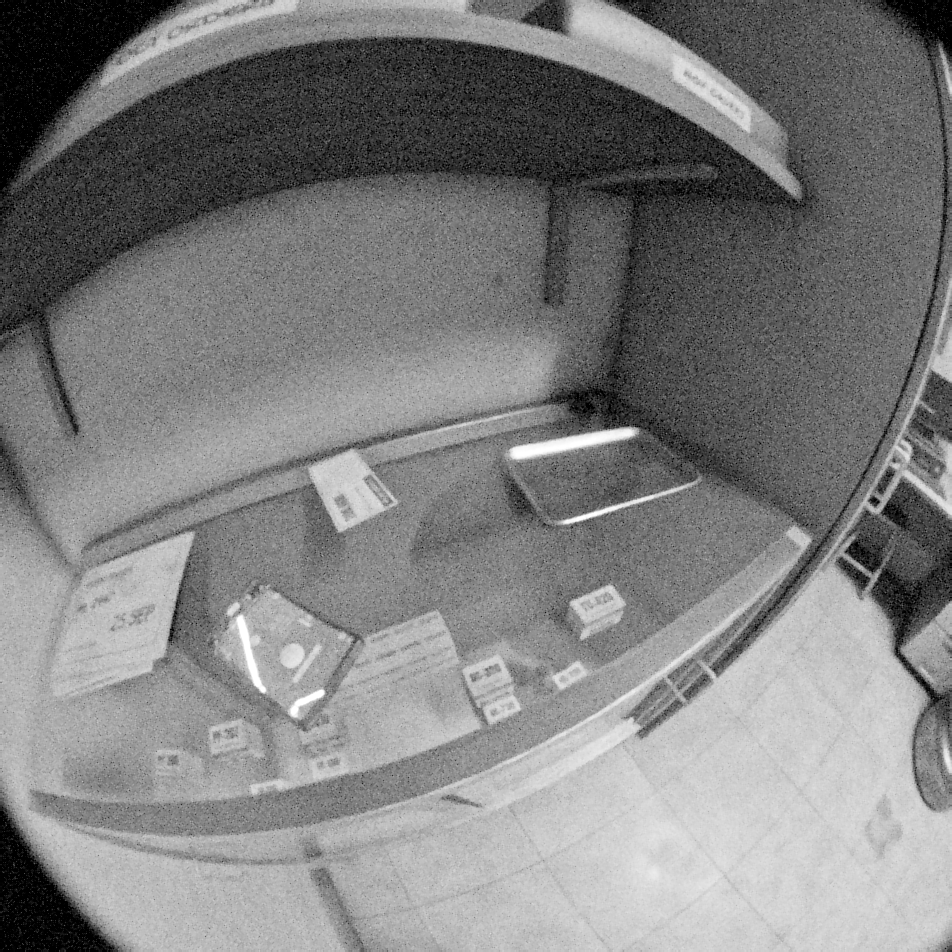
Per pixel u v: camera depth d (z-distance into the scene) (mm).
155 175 57
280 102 63
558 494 344
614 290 487
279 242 243
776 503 379
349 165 196
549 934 430
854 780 629
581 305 479
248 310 268
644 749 891
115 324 163
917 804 404
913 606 1107
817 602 1303
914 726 685
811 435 312
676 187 273
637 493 350
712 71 93
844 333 236
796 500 350
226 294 241
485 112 132
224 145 75
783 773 744
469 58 69
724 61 143
